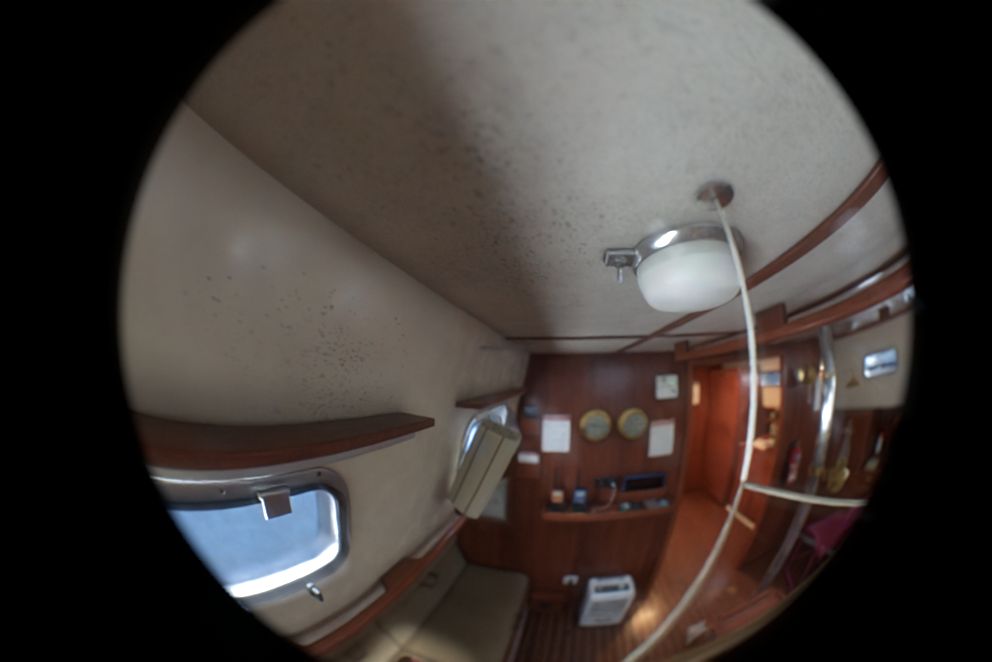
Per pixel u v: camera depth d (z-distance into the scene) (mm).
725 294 166
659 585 830
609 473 1119
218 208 61
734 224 144
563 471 1174
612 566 917
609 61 57
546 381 1317
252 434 88
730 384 2142
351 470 216
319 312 175
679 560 1049
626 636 399
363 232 192
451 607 616
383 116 84
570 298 375
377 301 249
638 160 112
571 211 169
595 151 111
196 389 54
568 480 1155
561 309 439
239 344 97
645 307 405
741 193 109
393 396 298
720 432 2168
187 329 50
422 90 74
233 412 86
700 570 796
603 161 118
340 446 145
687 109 69
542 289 340
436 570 822
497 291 354
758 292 277
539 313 473
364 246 214
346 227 180
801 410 833
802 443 749
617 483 1093
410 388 336
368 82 62
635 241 200
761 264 194
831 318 157
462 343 493
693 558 993
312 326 169
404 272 286
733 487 1585
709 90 53
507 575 970
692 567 882
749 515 1097
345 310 205
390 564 261
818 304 262
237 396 92
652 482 1023
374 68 55
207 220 55
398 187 141
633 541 952
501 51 58
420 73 64
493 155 120
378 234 198
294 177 106
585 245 217
